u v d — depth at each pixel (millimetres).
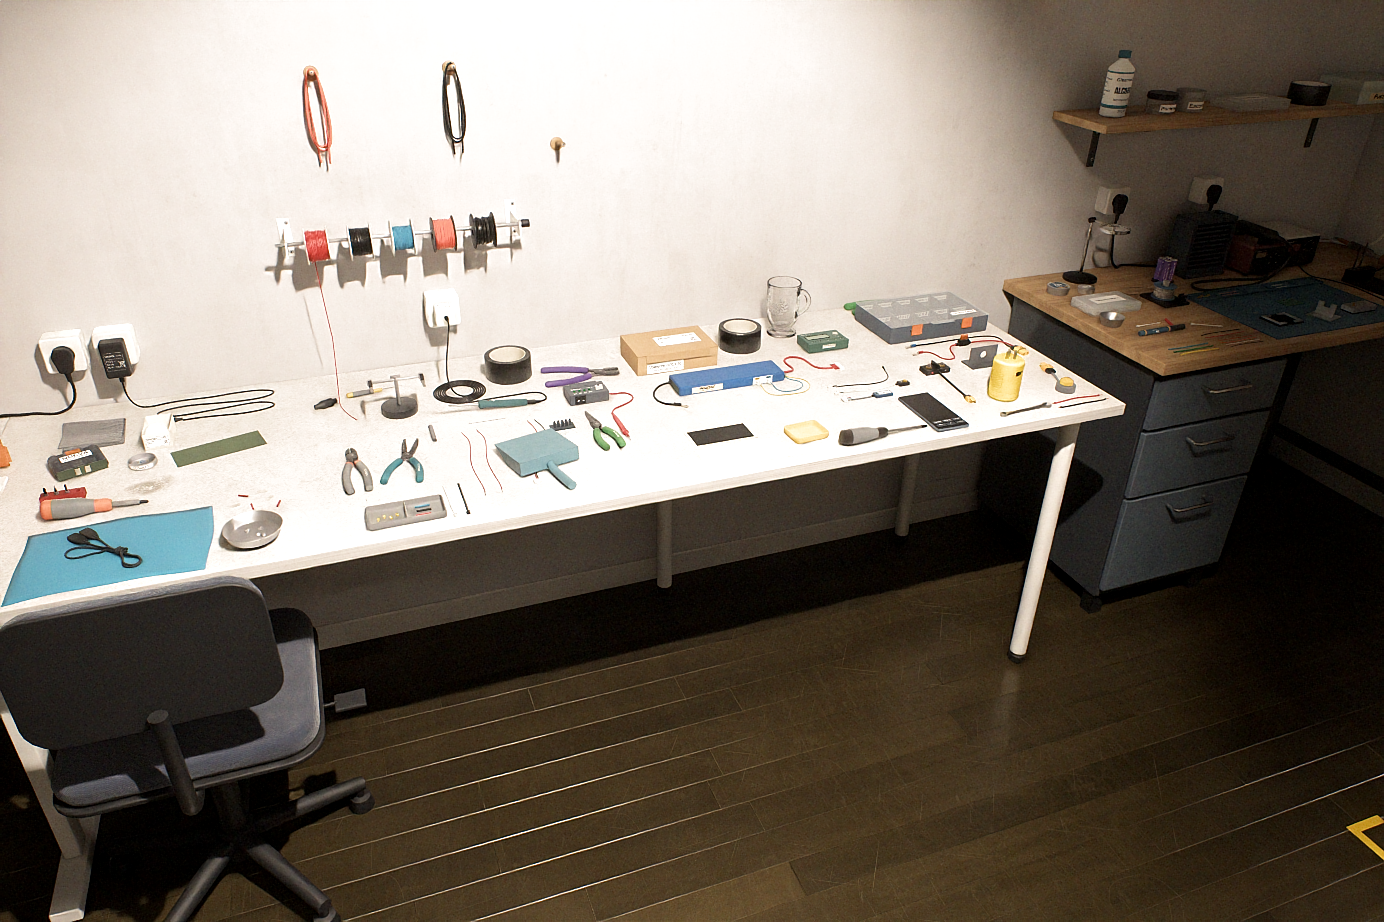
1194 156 2749
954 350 2330
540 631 2563
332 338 2032
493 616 2614
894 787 2131
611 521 2630
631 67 2091
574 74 2056
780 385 2151
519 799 2089
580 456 1870
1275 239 2702
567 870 1940
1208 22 2555
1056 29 2408
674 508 2685
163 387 2060
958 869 1954
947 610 2662
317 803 1971
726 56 2151
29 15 1692
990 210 2591
